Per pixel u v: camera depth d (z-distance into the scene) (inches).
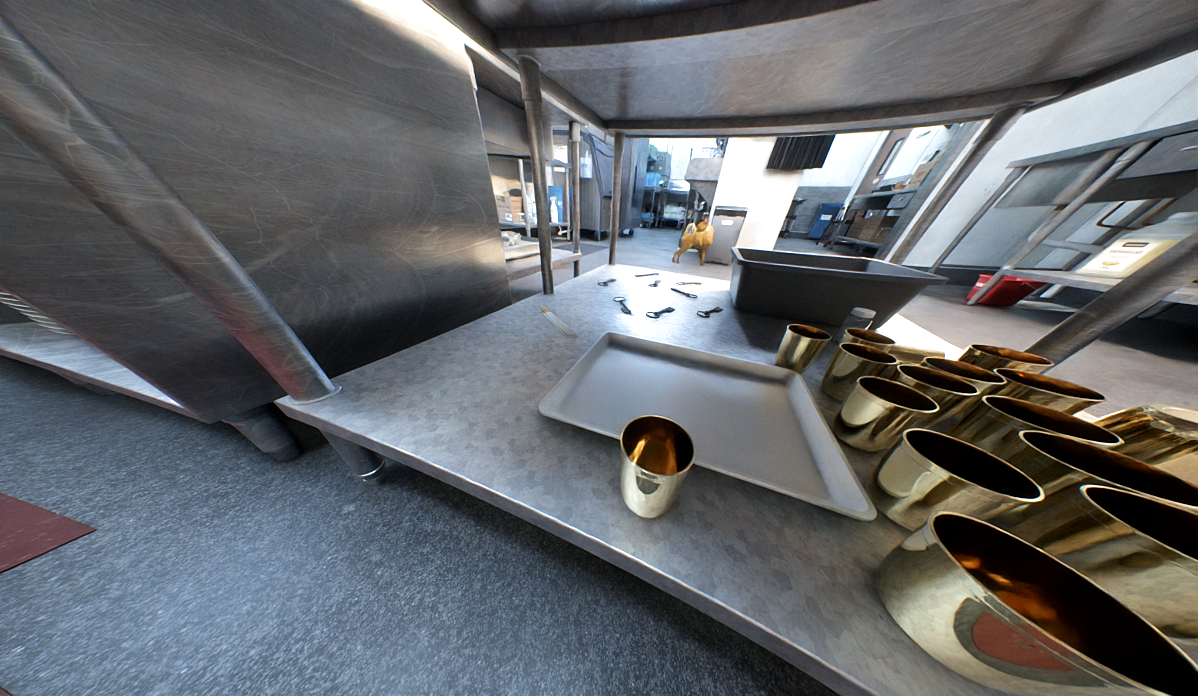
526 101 26.98
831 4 17.95
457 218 29.64
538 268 49.48
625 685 14.06
